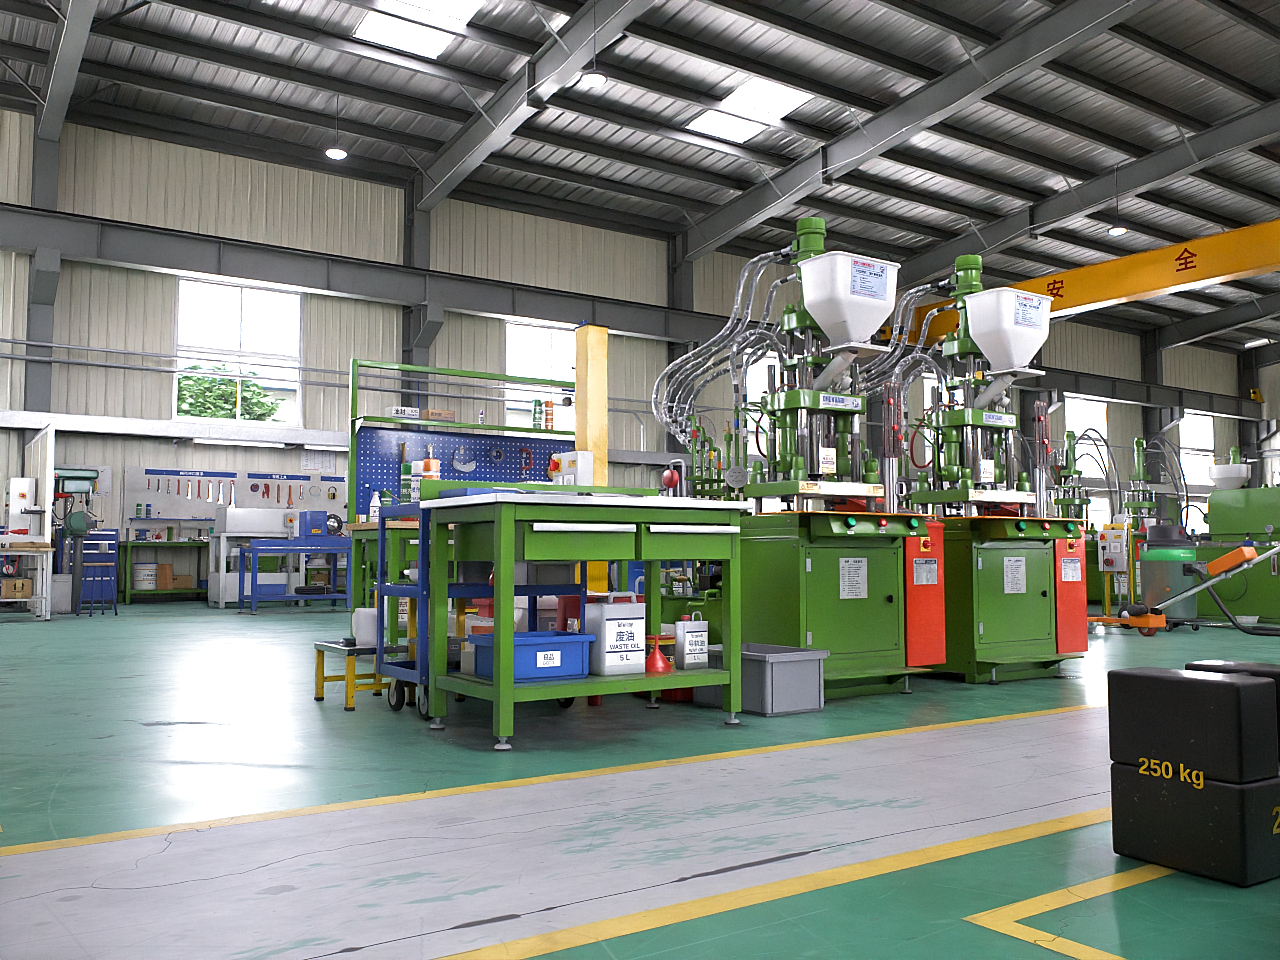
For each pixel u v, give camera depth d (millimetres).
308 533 11947
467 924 1837
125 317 14823
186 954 1700
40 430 13742
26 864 2199
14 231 13567
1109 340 28000
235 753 3434
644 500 3780
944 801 2751
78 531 11823
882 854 2264
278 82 14449
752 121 15882
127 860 2227
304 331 16187
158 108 14901
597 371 5347
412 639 4280
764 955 1693
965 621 5323
